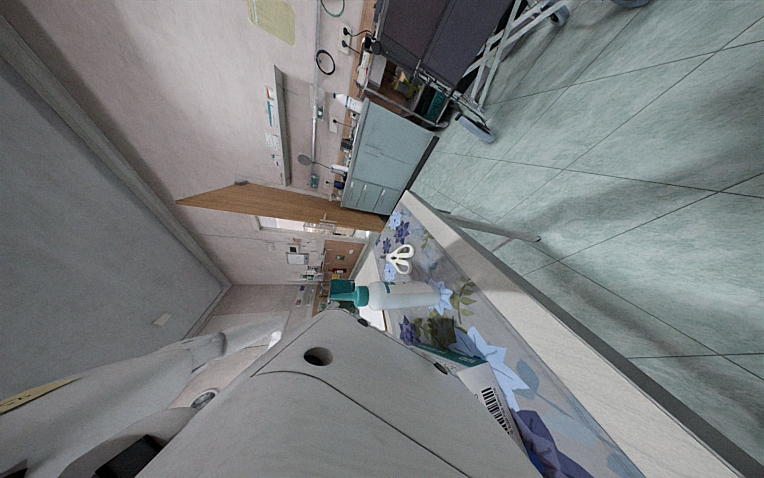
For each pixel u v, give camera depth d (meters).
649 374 0.428
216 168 1.786
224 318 3.284
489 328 0.166
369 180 1.775
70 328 1.301
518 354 0.140
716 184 0.391
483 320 0.174
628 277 0.482
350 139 1.702
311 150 1.796
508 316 0.153
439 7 0.547
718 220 0.383
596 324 0.522
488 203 0.960
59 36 1.020
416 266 0.316
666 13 0.498
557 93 0.729
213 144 1.605
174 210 2.109
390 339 0.062
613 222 0.524
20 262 1.034
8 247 0.986
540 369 0.125
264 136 1.620
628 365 0.101
